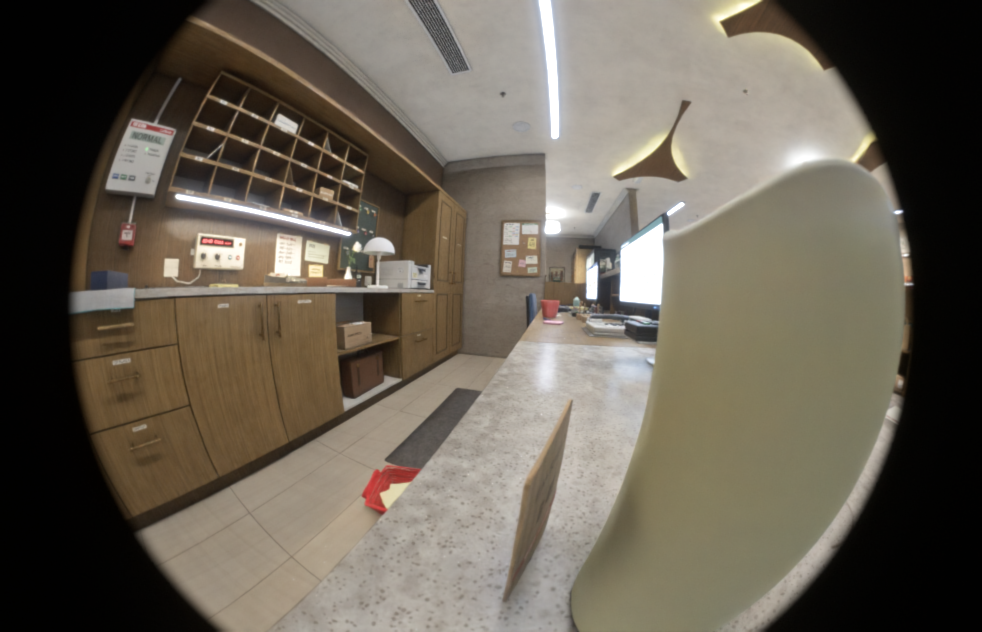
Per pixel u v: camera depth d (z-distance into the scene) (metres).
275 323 0.850
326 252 1.545
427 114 2.105
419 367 2.240
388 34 0.943
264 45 0.425
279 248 1.143
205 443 0.413
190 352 0.427
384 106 1.786
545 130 2.377
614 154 2.644
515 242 3.098
